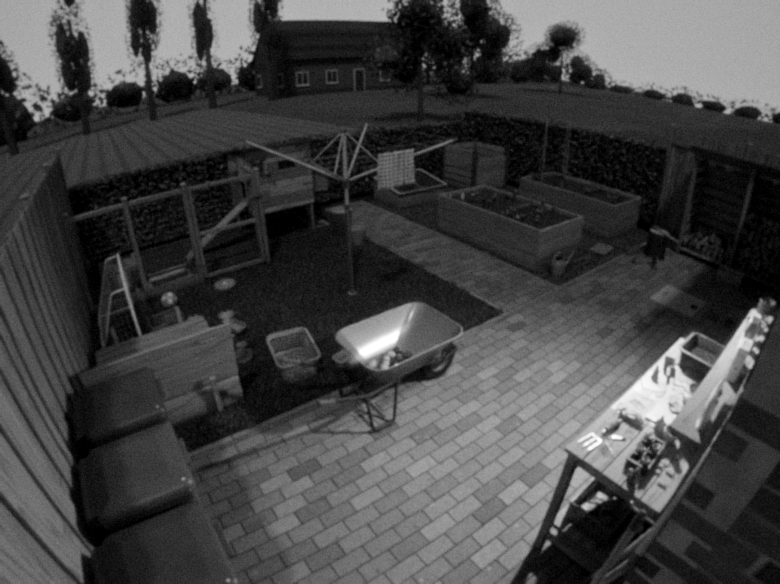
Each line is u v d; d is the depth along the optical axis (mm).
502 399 3460
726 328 4200
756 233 4927
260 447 3042
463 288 5121
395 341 3552
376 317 3475
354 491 2717
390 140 8291
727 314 4457
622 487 1659
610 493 2317
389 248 6187
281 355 4015
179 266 5412
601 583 1353
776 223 4637
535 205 6296
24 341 1730
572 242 5758
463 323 4446
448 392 3557
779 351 465
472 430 3175
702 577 626
